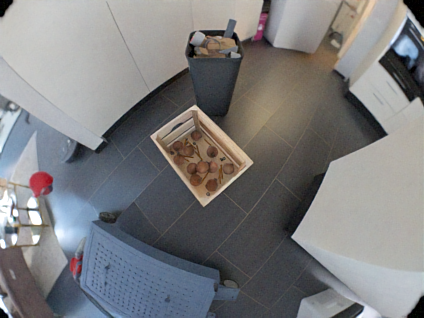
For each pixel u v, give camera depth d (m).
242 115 0.963
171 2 0.480
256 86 1.067
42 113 0.378
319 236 0.398
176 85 1.090
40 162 0.908
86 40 0.351
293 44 1.259
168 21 0.586
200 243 0.700
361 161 0.403
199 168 0.701
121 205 0.774
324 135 0.902
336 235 0.323
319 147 0.869
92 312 0.465
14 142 1.113
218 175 0.793
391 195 0.181
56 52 0.268
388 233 0.135
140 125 0.964
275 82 1.090
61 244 0.651
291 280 0.588
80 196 0.791
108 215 0.689
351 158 0.488
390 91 0.495
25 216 0.678
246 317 0.519
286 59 1.246
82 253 0.616
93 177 0.839
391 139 0.249
